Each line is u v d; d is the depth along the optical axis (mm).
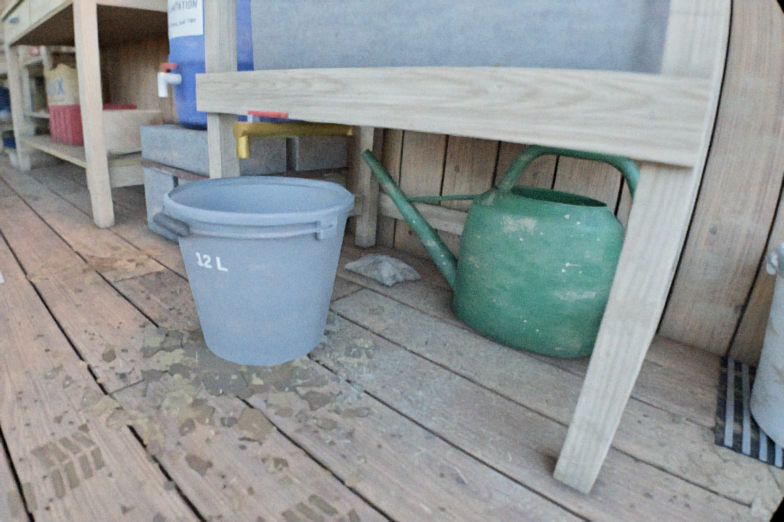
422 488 473
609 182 850
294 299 642
